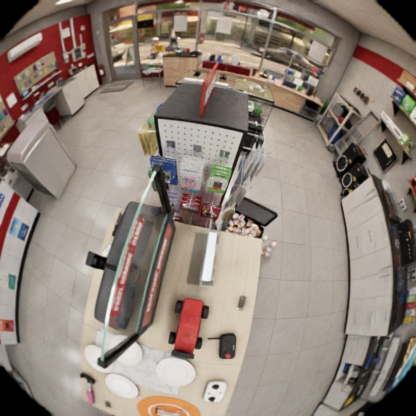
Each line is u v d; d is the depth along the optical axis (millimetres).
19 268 1029
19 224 1115
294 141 2751
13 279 857
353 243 1647
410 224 862
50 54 1216
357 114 1900
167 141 539
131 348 429
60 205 1673
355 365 639
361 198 1638
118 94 3149
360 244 1504
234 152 534
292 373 967
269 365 1060
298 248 1753
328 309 1374
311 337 1207
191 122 455
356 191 1760
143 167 2083
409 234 817
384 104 1231
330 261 1690
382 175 1552
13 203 993
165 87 3355
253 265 665
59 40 1144
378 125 1504
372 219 1369
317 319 1320
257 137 650
